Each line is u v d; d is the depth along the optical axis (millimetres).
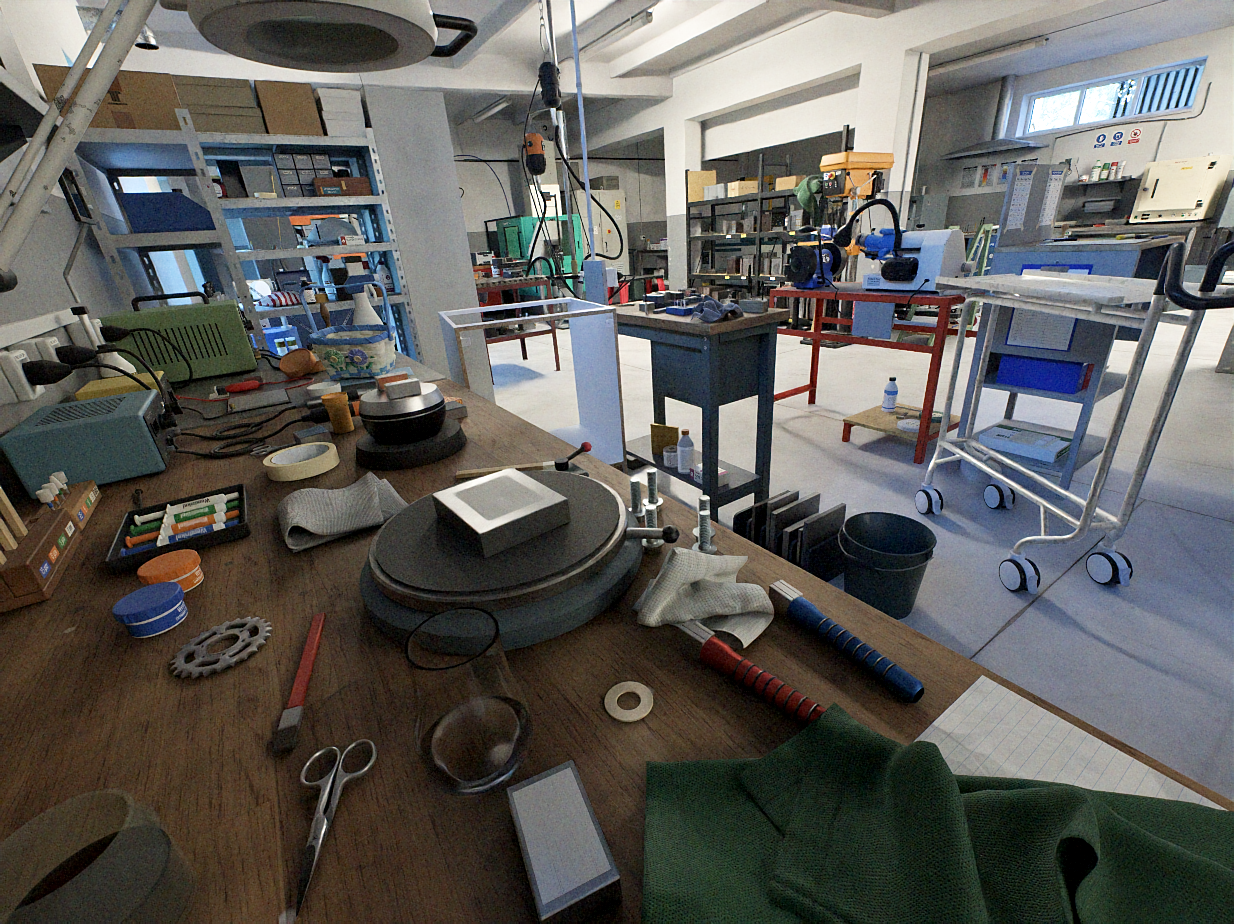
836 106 5804
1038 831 266
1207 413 3023
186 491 771
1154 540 1940
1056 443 2321
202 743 362
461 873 276
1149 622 1568
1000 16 4103
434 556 465
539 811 283
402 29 448
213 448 927
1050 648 1502
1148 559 1841
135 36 401
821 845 271
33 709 401
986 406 3376
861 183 4836
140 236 1768
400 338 3604
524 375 5014
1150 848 253
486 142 8591
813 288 2971
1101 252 1919
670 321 1898
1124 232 6425
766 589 475
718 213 11627
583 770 325
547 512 485
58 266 1360
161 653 450
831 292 2794
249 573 556
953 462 2569
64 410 854
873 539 1778
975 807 278
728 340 1851
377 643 443
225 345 1509
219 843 299
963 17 4292
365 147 3041
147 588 489
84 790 335
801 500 1876
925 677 373
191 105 2452
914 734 333
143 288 2415
